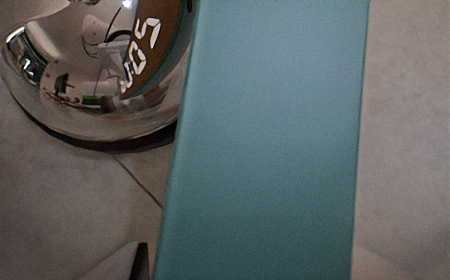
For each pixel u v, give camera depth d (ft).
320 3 0.337
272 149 0.315
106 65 0.528
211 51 0.326
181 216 0.305
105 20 0.526
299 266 0.302
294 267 0.302
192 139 0.314
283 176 0.312
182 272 0.298
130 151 0.629
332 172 0.314
